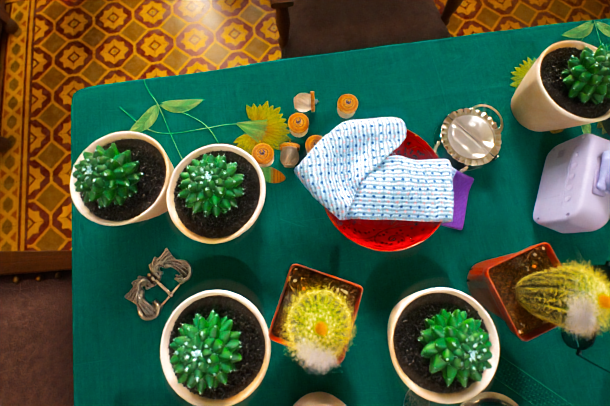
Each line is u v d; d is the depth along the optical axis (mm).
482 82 468
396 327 324
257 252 412
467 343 280
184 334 293
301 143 444
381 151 368
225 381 283
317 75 467
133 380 378
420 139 382
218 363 278
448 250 415
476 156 421
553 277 278
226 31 1343
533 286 299
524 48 480
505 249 416
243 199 351
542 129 432
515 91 450
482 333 290
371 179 361
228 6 1371
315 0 817
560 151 414
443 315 311
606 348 391
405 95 462
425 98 461
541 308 288
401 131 374
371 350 388
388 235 386
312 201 427
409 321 330
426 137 448
